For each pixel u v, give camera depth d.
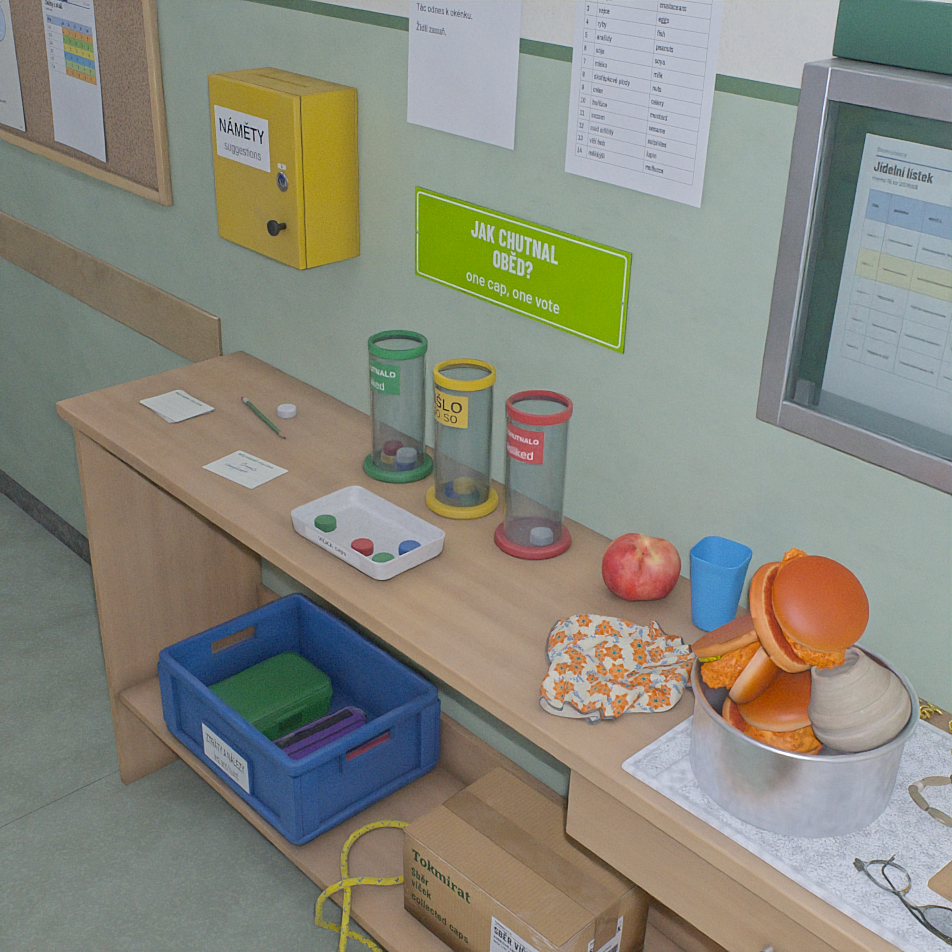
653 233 1.488
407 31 1.698
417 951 1.799
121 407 2.035
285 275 2.095
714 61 1.351
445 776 2.132
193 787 2.411
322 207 1.840
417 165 1.765
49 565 3.110
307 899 2.167
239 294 2.222
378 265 1.900
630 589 1.523
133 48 2.220
